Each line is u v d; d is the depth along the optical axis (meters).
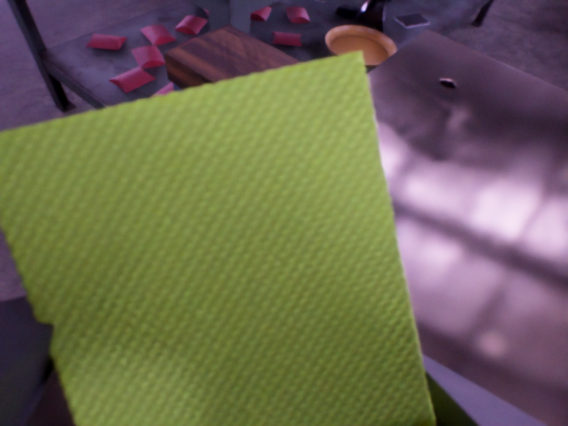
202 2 0.520
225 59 0.370
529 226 0.249
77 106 1.219
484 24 1.921
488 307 0.209
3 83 1.248
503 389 0.183
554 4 2.185
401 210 0.246
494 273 0.224
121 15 1.590
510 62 1.708
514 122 0.319
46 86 1.262
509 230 0.245
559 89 0.360
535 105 0.339
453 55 0.378
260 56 0.380
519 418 0.089
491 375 0.187
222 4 0.493
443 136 0.297
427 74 0.351
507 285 0.219
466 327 0.201
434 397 0.097
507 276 0.223
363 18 1.385
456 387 0.097
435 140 0.293
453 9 1.544
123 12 1.607
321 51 1.232
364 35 1.309
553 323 0.208
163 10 1.283
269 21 1.316
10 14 1.503
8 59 1.328
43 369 0.078
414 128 0.300
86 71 1.034
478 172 0.276
